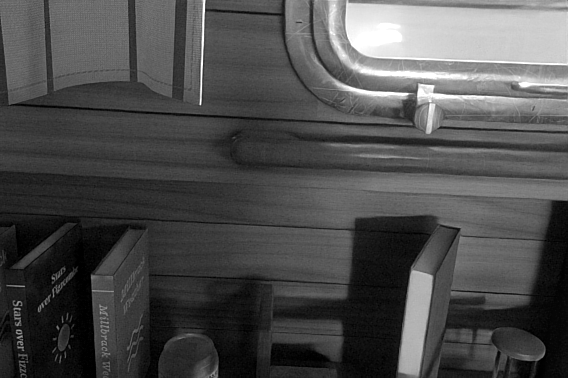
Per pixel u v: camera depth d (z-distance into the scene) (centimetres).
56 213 67.2
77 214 67.3
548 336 70.9
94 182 65.9
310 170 48.2
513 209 66.4
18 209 67.1
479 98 45.4
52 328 58.4
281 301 70.9
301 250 68.5
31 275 52.7
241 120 46.8
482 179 48.3
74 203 66.8
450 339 72.3
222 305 71.1
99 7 34.6
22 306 52.3
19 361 54.3
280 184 48.6
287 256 68.8
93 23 34.7
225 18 44.2
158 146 47.6
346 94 45.4
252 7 43.9
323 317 71.5
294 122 46.8
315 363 72.6
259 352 55.8
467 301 70.5
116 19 35.2
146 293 66.3
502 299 70.3
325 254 68.7
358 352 73.1
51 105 46.7
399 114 45.9
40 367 56.1
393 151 41.8
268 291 63.4
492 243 67.9
